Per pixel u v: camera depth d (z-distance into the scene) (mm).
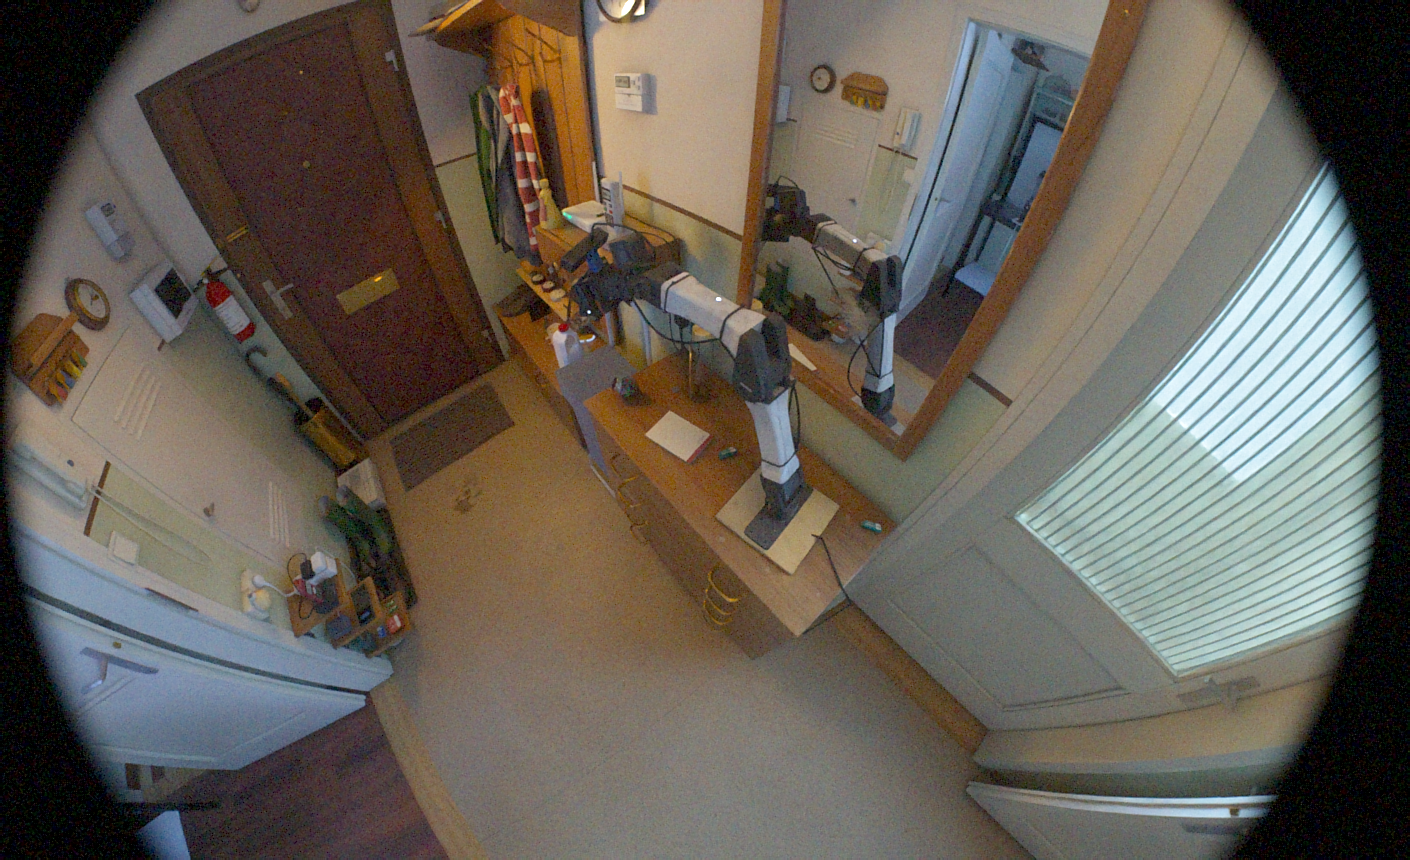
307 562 896
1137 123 206
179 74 418
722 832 965
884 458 810
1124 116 213
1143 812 348
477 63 1187
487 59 1093
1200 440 351
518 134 1081
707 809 1018
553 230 1005
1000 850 793
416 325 1781
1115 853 423
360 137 1066
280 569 914
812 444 991
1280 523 240
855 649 1375
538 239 1056
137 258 551
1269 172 137
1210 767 276
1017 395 503
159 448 556
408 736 1068
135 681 338
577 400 1317
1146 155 216
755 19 467
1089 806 494
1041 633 782
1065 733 749
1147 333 372
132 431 465
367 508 1496
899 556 917
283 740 874
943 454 676
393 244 1452
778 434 689
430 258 1633
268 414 1261
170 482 565
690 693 1282
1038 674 833
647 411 1076
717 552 832
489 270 1918
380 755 999
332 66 804
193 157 621
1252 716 241
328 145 990
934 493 733
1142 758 439
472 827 900
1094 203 293
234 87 594
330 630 957
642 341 1474
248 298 1087
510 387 2217
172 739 477
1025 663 865
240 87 610
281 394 1373
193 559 535
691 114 698
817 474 960
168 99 433
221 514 737
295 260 1155
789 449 728
